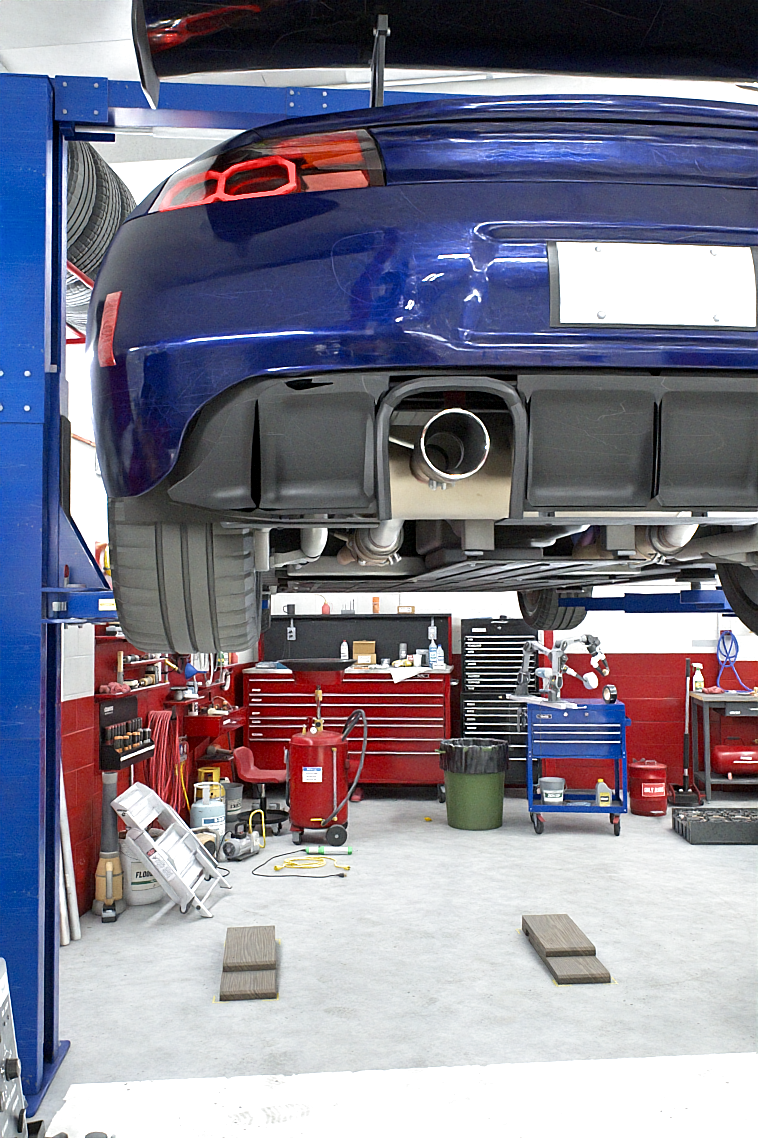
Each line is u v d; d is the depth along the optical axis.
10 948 3.242
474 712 8.404
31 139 3.366
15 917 3.248
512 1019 3.839
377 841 6.869
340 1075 3.383
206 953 4.616
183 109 3.508
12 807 3.263
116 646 5.837
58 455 3.410
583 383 1.430
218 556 1.957
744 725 8.660
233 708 7.631
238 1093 3.261
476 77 4.700
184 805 6.943
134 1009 3.965
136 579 1.962
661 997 4.047
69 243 3.937
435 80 4.723
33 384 3.328
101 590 3.260
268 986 4.101
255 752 8.411
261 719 8.418
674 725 8.760
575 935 4.604
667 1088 3.273
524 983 4.211
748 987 4.147
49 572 3.392
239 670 8.700
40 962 3.277
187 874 5.382
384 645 8.960
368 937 4.827
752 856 6.367
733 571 2.588
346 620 9.012
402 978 4.280
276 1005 3.994
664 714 8.774
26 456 3.321
